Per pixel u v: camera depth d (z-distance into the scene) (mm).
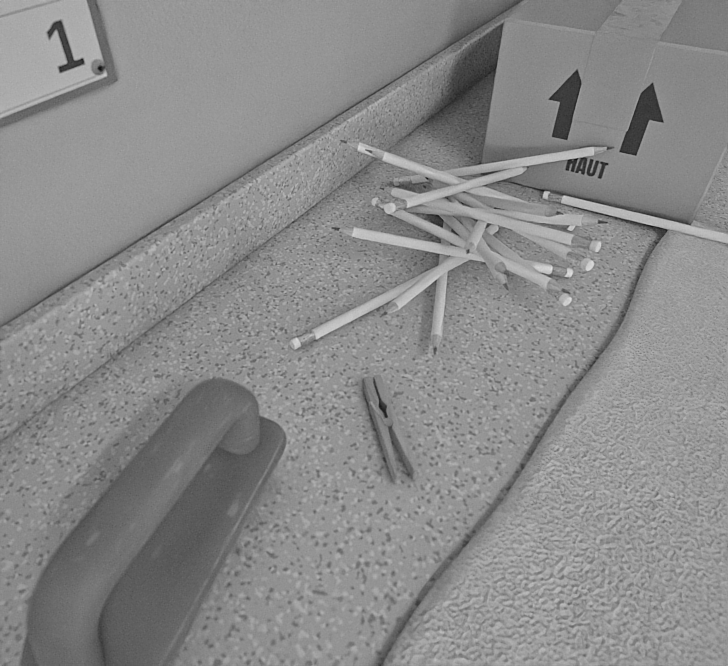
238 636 266
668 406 356
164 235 390
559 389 372
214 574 254
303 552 294
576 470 323
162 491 229
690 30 444
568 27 452
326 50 477
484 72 732
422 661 254
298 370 383
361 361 389
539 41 467
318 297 436
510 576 281
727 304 424
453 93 679
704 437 341
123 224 374
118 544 213
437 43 633
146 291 391
